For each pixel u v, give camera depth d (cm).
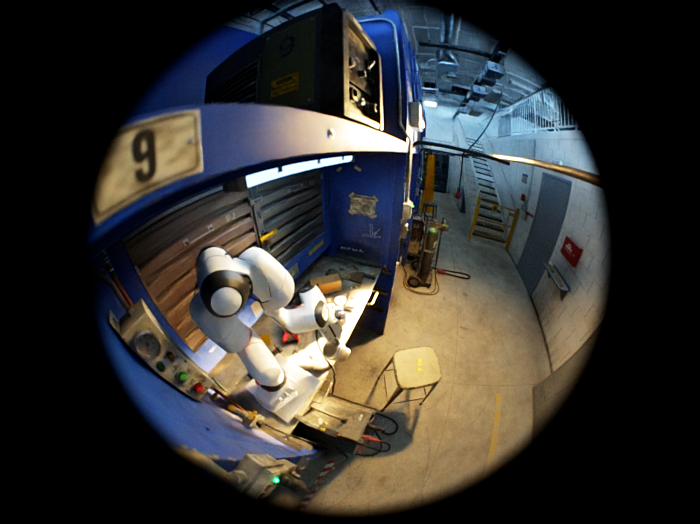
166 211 38.2
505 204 376.1
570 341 80.0
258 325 103.2
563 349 87.6
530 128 335.9
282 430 50.8
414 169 230.8
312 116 18.4
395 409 122.8
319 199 130.5
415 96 112.7
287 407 60.5
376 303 177.5
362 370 162.0
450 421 100.0
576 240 104.0
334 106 33.1
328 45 23.2
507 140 312.7
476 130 614.6
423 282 260.1
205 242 58.5
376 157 112.7
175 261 48.0
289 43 24.0
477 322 197.4
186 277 51.4
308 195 117.0
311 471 68.1
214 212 62.2
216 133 9.0
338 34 20.5
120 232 7.5
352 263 160.9
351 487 55.0
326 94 31.9
